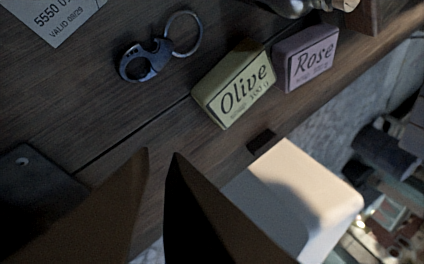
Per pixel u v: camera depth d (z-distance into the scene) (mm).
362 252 5686
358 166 3472
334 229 912
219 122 242
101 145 214
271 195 876
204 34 214
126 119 214
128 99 206
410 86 3394
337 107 2471
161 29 191
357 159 3812
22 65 154
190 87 235
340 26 316
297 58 255
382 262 5546
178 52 209
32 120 174
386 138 2991
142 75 197
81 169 217
